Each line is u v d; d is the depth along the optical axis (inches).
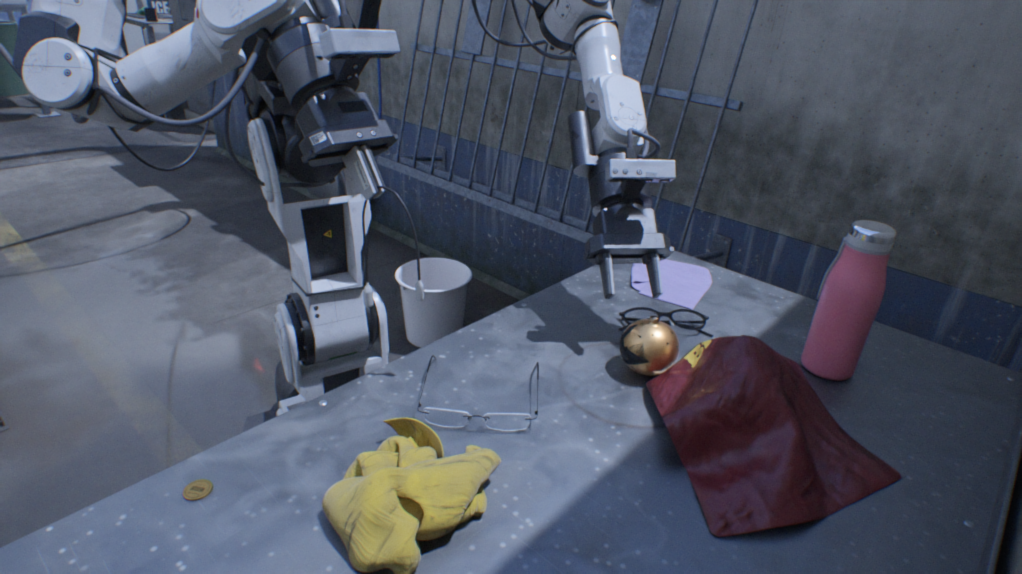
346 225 43.54
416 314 85.58
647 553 22.42
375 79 113.57
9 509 58.93
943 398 32.35
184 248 113.80
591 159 34.75
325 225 43.19
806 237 68.80
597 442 27.67
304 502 23.60
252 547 21.65
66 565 20.56
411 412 28.77
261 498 23.64
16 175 144.23
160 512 22.76
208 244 116.00
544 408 29.63
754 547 22.95
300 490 24.12
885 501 25.44
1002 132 54.25
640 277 42.91
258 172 40.85
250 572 20.76
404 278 89.50
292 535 22.20
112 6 28.94
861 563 22.57
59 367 79.33
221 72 29.16
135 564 20.76
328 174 41.48
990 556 21.55
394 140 30.10
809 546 23.13
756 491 24.13
